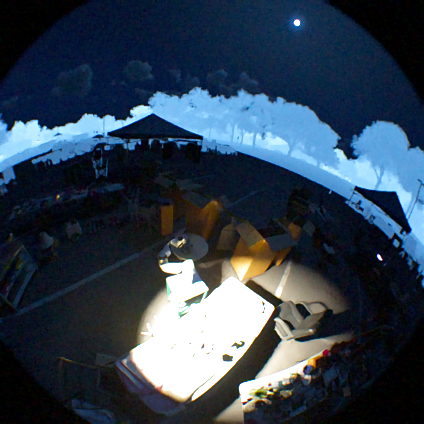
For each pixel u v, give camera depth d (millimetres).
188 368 815
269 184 9003
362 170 37729
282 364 1171
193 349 1005
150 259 2764
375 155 11728
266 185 8646
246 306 1480
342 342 718
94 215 3547
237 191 6794
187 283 1596
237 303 1506
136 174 6854
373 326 1061
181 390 569
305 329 1050
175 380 653
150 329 1558
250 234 2222
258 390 516
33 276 1340
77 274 1941
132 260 2634
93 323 1343
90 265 2222
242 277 2590
